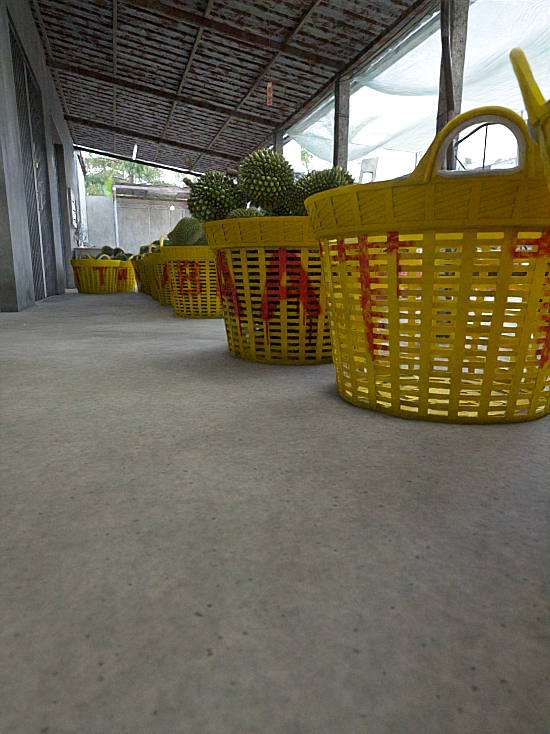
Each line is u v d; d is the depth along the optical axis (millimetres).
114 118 9189
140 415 1096
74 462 827
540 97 526
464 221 905
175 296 3674
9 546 576
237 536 595
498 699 373
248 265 1753
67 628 444
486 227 909
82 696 375
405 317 1010
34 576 520
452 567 536
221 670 398
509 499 696
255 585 503
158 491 717
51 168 6802
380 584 506
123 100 8328
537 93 530
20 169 4374
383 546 575
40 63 6377
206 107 7726
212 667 400
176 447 896
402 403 1071
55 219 6886
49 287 6124
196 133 9502
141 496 701
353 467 806
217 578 515
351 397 1189
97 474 778
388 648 421
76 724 352
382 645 424
